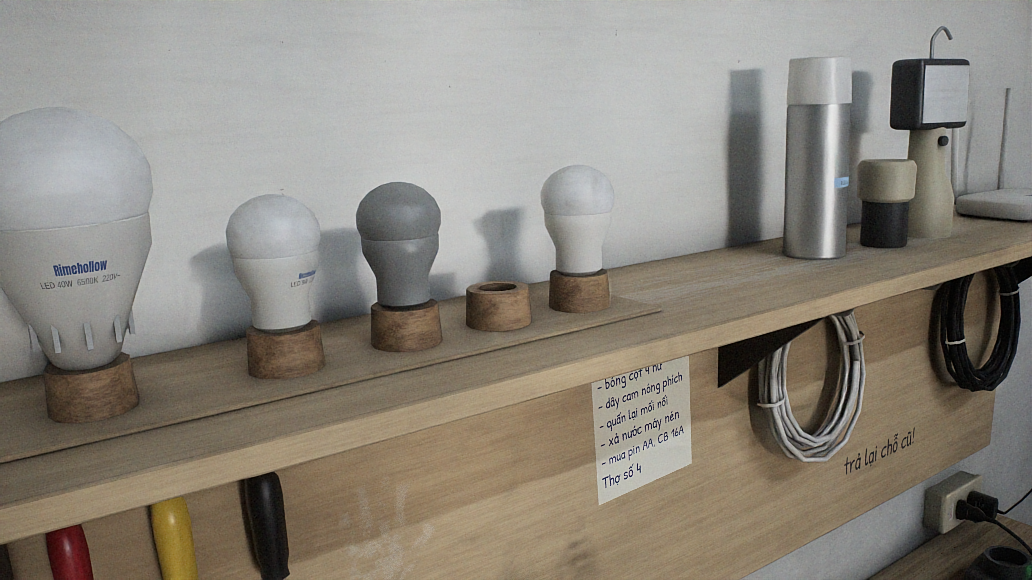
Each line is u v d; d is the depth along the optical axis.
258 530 0.630
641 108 0.851
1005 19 1.249
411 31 0.693
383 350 0.584
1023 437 1.529
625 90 0.835
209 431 0.457
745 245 0.959
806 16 0.976
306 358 0.537
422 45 0.701
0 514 0.374
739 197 0.958
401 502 0.741
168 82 0.592
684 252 0.921
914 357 1.210
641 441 0.904
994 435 1.453
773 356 0.963
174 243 0.612
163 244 0.608
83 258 0.433
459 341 0.601
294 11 0.635
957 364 1.205
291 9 0.633
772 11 0.941
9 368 0.561
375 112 0.687
